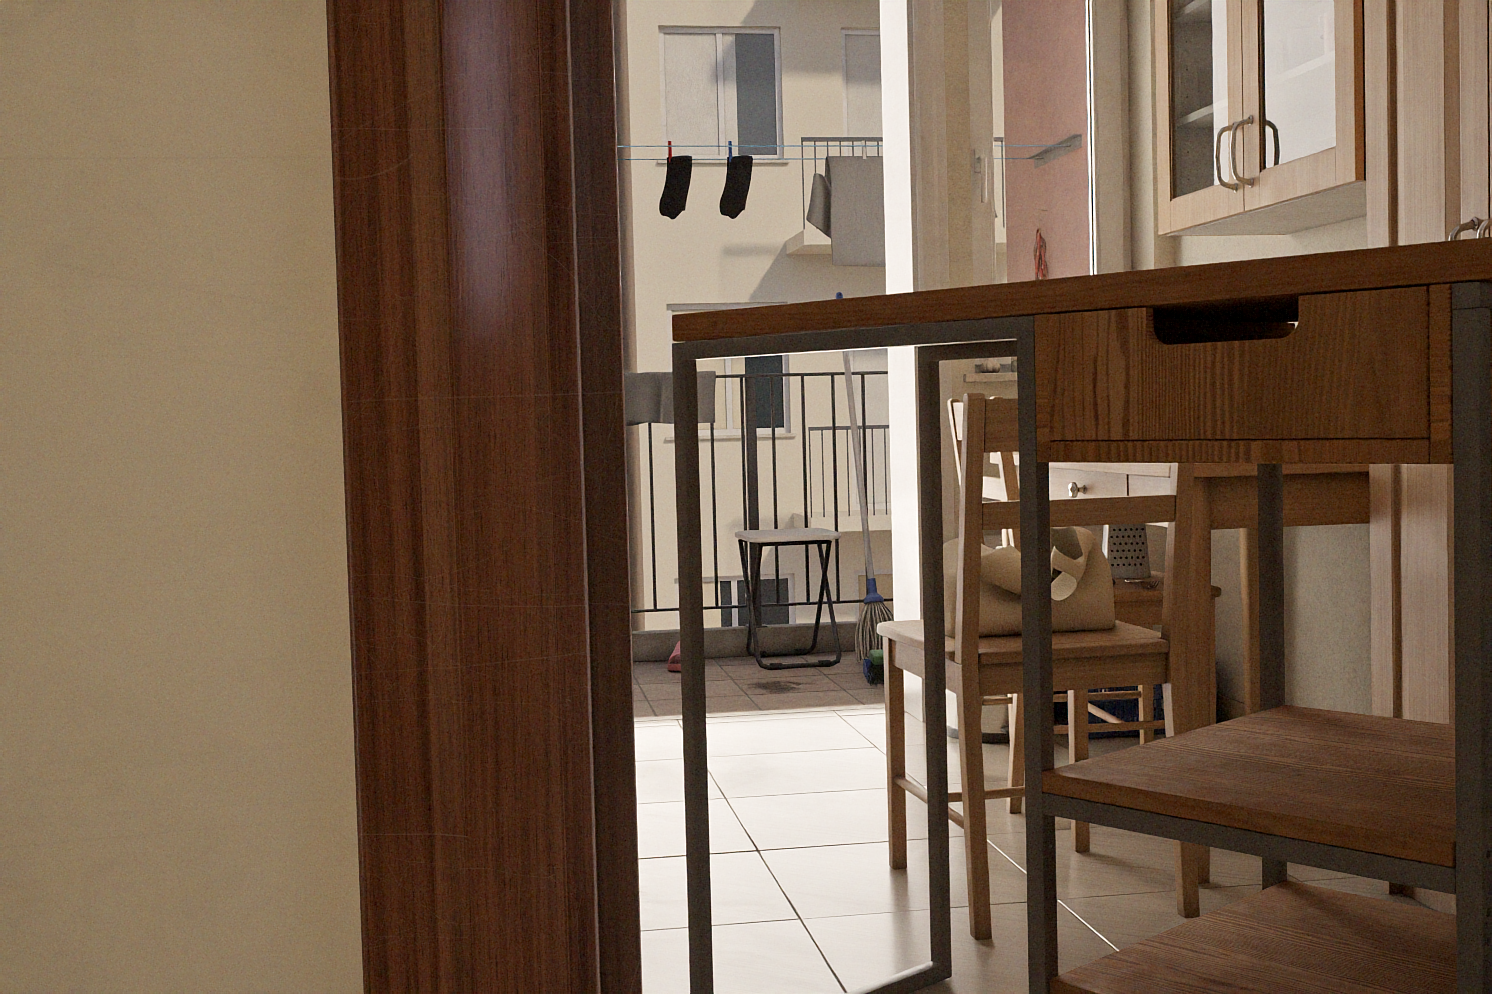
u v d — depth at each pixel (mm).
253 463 584
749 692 5082
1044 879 1717
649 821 3489
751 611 5594
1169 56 3793
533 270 583
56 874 579
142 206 574
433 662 586
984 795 2667
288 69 580
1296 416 1479
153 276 576
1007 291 1712
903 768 3067
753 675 5415
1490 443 1378
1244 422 1517
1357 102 2990
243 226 580
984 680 2691
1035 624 1707
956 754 4084
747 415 5820
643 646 5772
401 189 579
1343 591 3721
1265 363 1499
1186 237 4490
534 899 592
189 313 578
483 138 578
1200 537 2895
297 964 593
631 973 613
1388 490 2755
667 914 2834
